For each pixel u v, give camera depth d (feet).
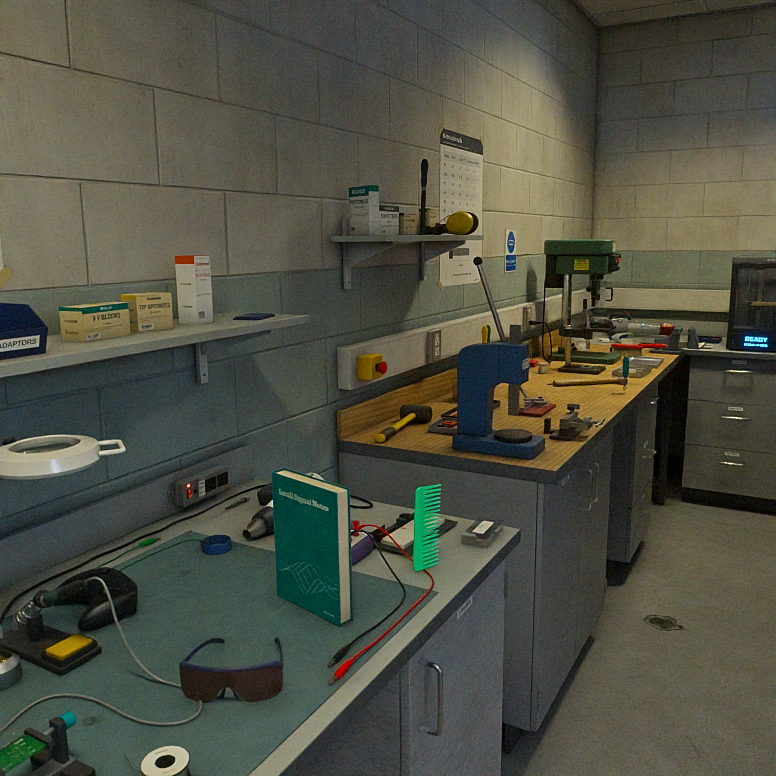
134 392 5.115
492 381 6.799
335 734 3.091
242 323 4.946
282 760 2.828
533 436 6.955
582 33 13.862
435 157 8.883
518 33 10.955
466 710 4.739
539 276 12.765
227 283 5.854
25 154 4.251
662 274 15.083
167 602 4.077
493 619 5.050
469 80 9.560
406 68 8.084
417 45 8.259
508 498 6.606
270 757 2.845
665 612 9.731
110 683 3.324
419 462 6.998
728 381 12.936
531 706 6.868
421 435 7.537
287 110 6.331
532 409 8.453
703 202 14.470
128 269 4.980
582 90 14.163
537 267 12.629
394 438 7.435
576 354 12.075
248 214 6.004
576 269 11.718
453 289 9.659
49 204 4.416
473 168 9.892
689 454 13.479
